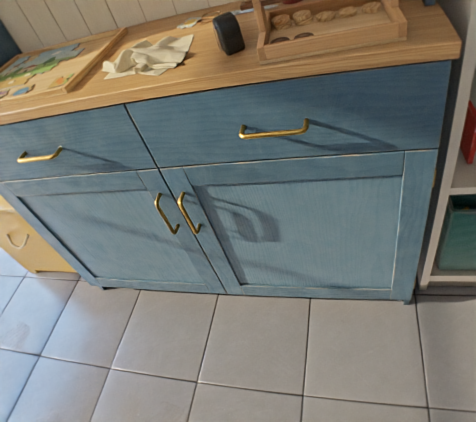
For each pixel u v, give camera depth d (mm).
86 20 979
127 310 1349
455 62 620
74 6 953
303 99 613
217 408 1023
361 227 840
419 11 584
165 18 930
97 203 972
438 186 810
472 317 1008
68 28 1007
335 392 973
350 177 724
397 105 585
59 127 773
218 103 653
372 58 532
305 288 1082
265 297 1240
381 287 1015
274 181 774
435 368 944
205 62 651
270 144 700
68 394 1166
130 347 1235
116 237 1086
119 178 864
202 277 1152
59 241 1171
